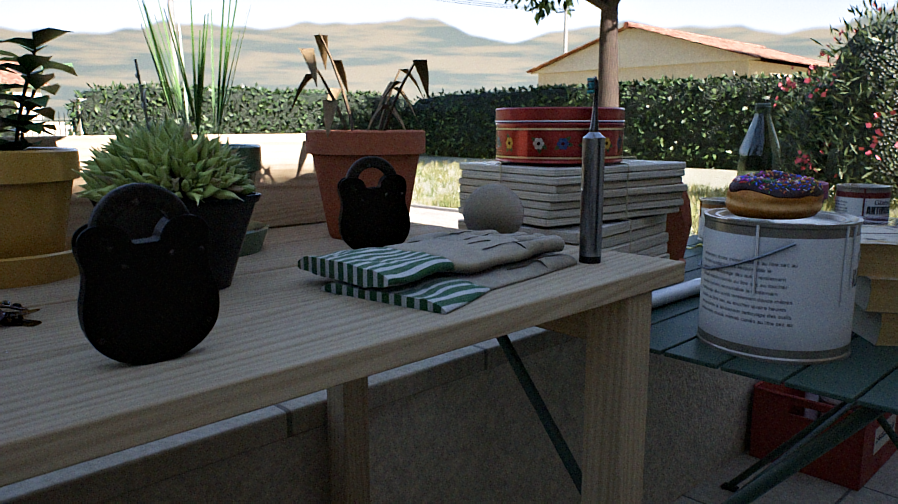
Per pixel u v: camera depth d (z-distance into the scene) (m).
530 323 0.536
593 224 0.674
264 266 0.670
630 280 0.627
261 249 0.762
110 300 0.378
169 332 0.399
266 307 0.522
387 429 1.141
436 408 1.213
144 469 0.855
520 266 0.630
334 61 0.890
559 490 1.502
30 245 0.597
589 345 0.676
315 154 0.801
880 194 1.562
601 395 0.672
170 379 0.372
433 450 1.220
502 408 1.336
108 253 0.375
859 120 7.910
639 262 0.688
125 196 0.378
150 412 0.341
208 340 0.440
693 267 1.319
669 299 1.032
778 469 0.832
